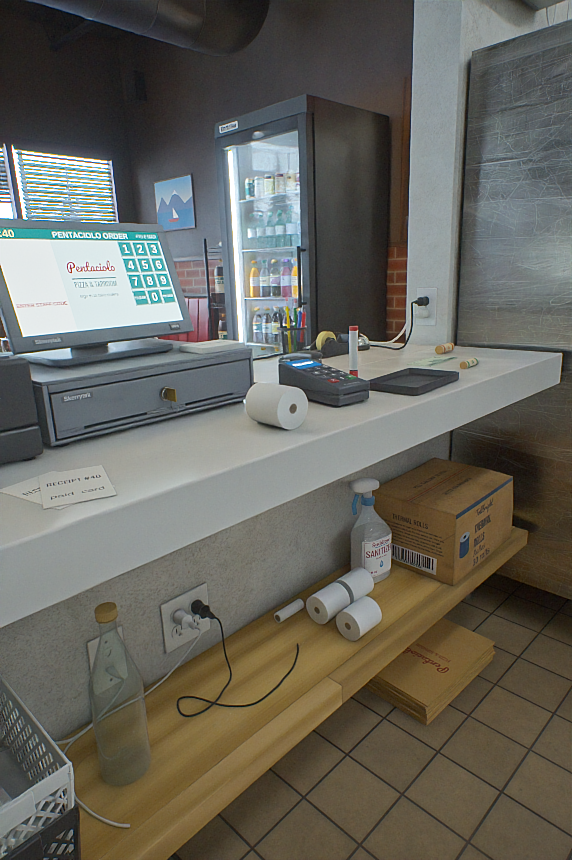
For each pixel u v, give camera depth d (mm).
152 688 1108
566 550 1692
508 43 1510
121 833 838
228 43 3377
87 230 996
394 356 1599
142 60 4822
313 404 1067
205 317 4769
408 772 1341
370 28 3309
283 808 1264
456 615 1926
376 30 3285
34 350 891
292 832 1210
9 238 900
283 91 3846
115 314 1004
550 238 1538
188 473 722
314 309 3128
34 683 971
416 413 1048
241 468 751
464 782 1311
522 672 1651
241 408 1057
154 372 937
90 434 874
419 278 1770
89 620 1026
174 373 966
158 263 1086
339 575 1507
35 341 894
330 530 1505
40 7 4355
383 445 987
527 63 1489
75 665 1021
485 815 1233
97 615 858
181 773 932
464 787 1299
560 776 1319
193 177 4686
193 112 4517
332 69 3543
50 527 581
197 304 4830
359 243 3307
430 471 1679
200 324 4826
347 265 3263
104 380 875
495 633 1826
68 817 721
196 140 4563
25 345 882
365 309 3451
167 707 1073
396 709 1530
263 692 1101
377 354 1649
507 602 1989
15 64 4472
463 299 1748
